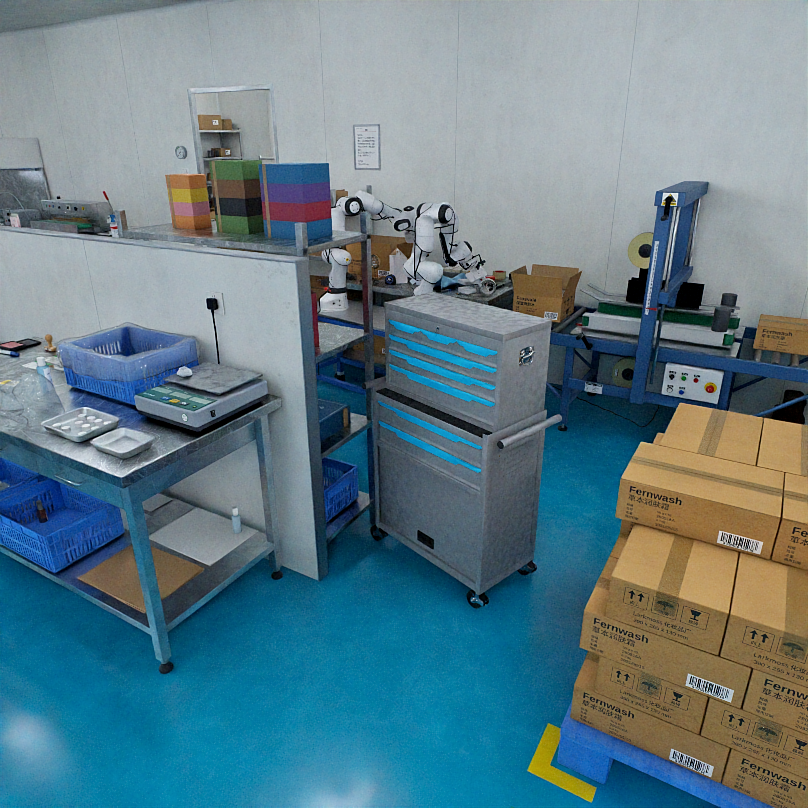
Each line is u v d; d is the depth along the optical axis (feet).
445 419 7.512
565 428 12.719
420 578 8.493
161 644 6.862
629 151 12.748
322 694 6.732
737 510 5.278
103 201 21.711
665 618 4.989
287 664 7.121
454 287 13.855
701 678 5.003
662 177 12.598
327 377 13.759
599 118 12.829
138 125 19.624
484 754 6.061
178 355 7.681
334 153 16.323
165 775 5.889
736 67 11.387
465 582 7.931
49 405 7.428
